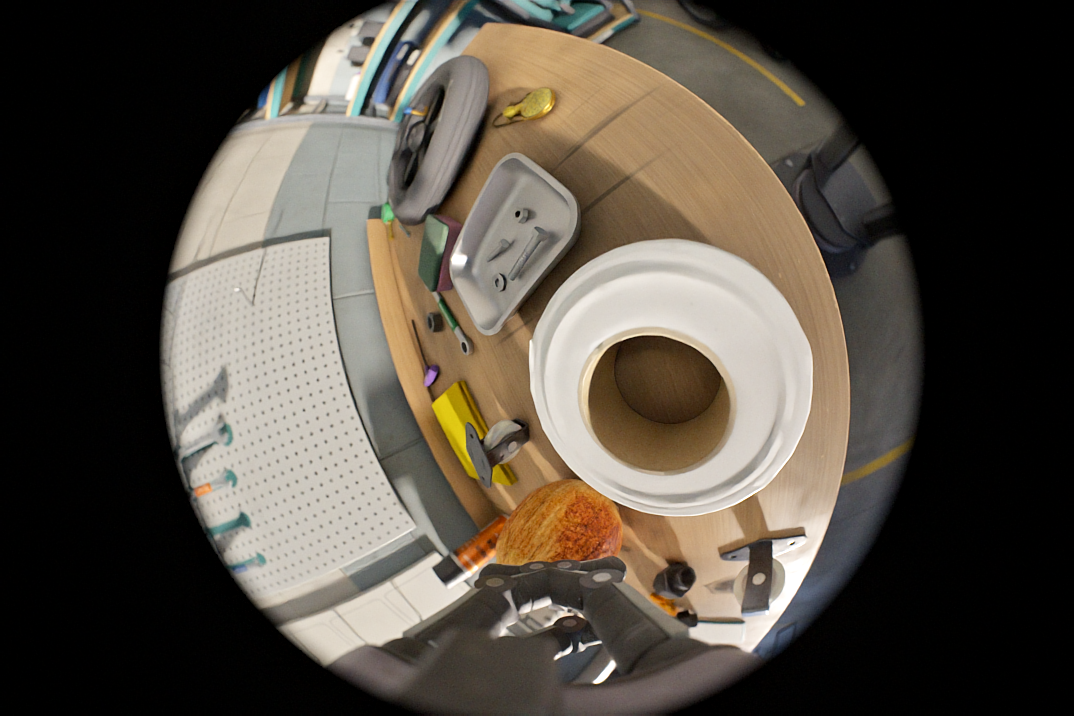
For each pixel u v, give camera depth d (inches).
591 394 4.99
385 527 10.93
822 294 2.04
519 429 9.24
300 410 9.71
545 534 5.03
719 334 2.58
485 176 7.35
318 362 11.86
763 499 3.48
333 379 12.51
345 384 13.17
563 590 2.02
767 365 2.14
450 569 10.16
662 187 3.87
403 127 8.40
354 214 17.07
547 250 6.48
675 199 3.79
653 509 3.99
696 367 4.62
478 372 11.26
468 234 7.52
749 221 2.85
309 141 10.68
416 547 11.99
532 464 10.41
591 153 4.58
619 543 5.42
